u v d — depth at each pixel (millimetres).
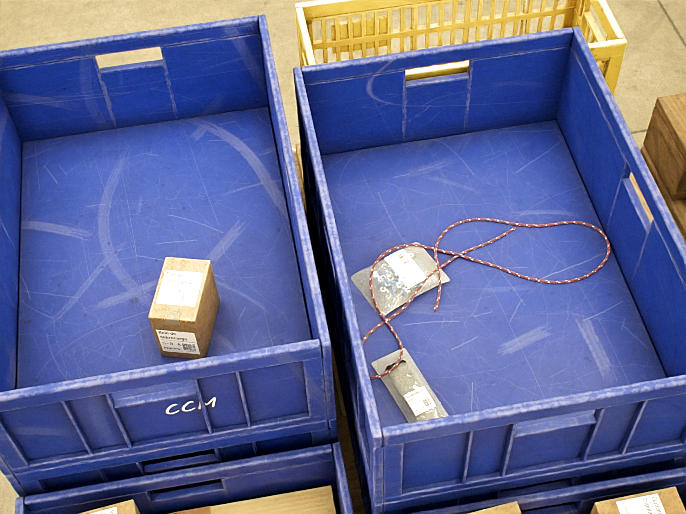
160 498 1254
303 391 1158
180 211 1409
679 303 1157
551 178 1425
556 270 1327
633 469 1213
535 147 1462
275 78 1323
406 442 1025
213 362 1063
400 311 1288
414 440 1024
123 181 1446
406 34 1584
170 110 1504
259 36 1422
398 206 1402
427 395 1203
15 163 1440
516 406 1020
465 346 1260
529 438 1089
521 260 1339
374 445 1018
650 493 1151
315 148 1245
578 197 1402
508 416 1019
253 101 1519
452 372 1238
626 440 1125
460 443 1068
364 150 1469
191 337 1218
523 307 1293
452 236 1367
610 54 1446
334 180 1435
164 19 2162
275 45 2100
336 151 1467
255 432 1201
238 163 1461
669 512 1137
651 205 1192
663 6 2137
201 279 1224
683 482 1189
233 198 1420
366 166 1449
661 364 1241
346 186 1428
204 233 1384
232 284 1330
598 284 1312
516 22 1605
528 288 1311
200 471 1214
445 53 1351
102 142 1495
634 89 1988
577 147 1423
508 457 1101
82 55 1393
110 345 1278
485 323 1280
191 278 1226
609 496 1186
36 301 1323
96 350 1274
